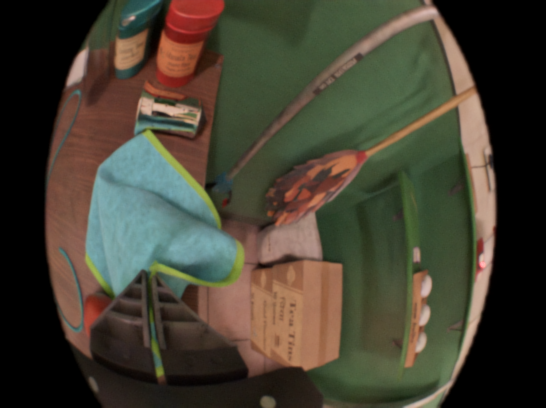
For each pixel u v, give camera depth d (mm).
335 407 558
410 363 366
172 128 193
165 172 202
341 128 448
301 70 317
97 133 150
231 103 390
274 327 844
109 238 130
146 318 74
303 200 507
